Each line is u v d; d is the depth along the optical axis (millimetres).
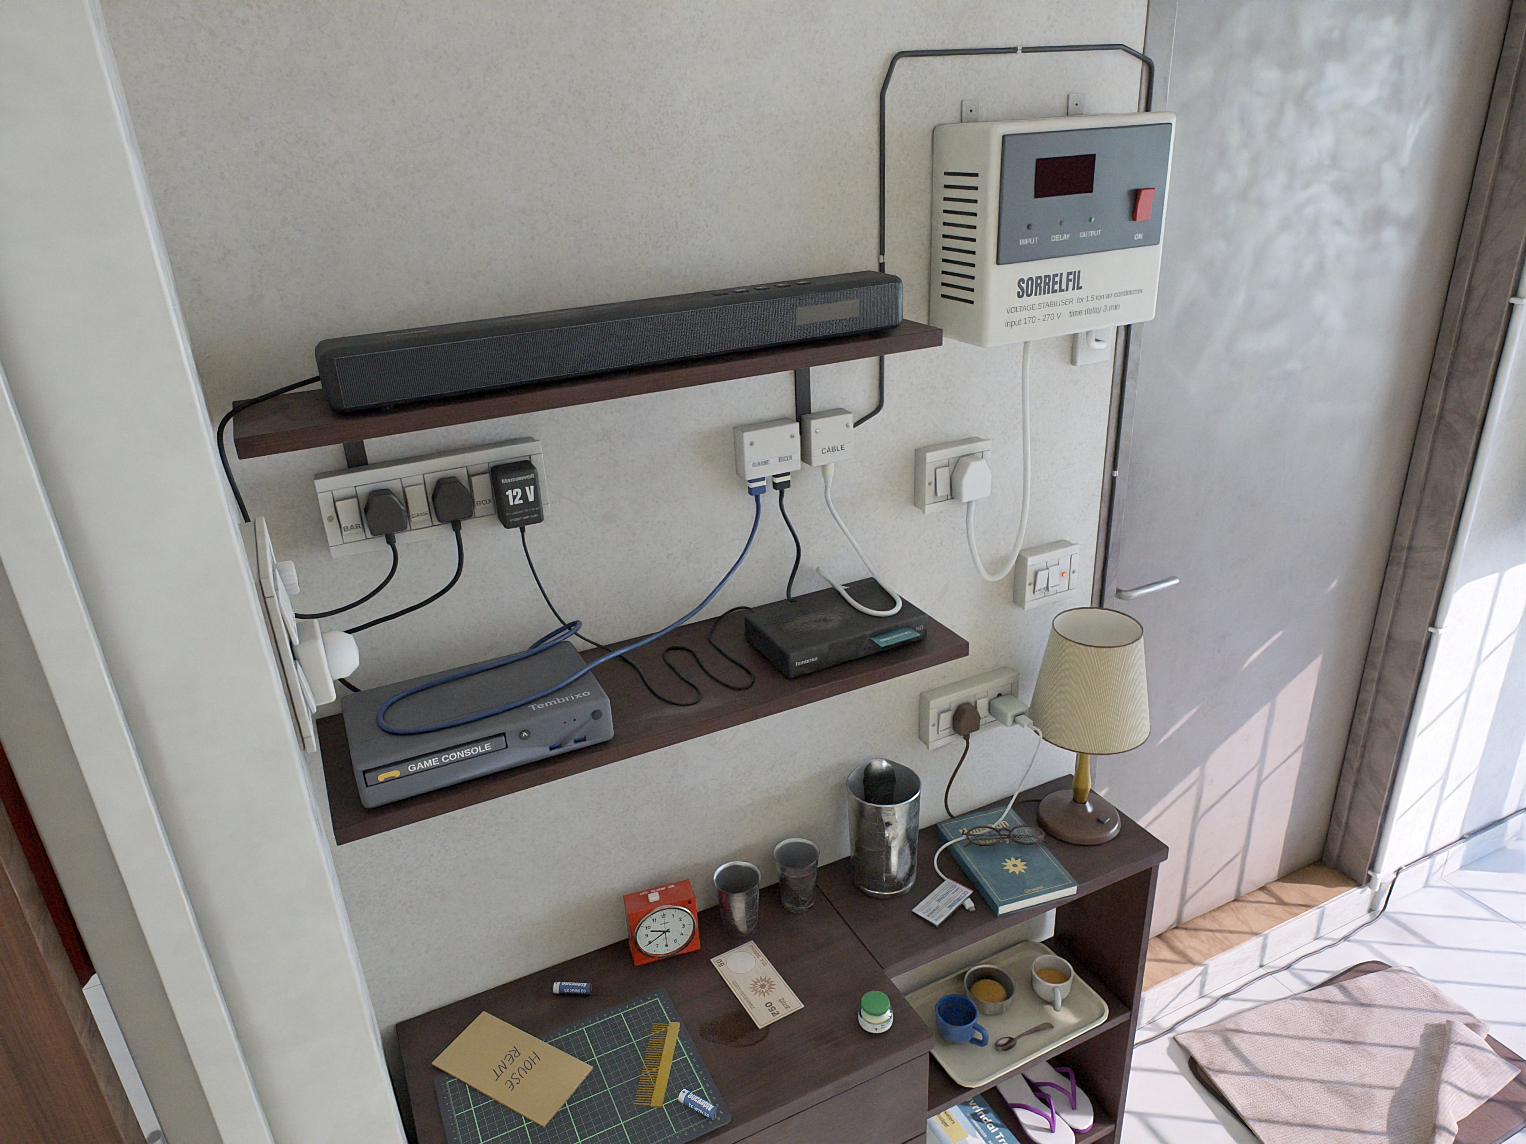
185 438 606
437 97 973
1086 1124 1792
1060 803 1625
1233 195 1576
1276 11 1488
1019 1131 1804
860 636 1181
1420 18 1614
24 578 585
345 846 1206
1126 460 1533
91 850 666
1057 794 1655
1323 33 1540
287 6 898
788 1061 1239
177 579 631
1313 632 2075
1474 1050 1991
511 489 1072
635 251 1106
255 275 960
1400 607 2105
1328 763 2276
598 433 1161
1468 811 2433
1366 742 2245
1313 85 1567
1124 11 1263
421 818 987
